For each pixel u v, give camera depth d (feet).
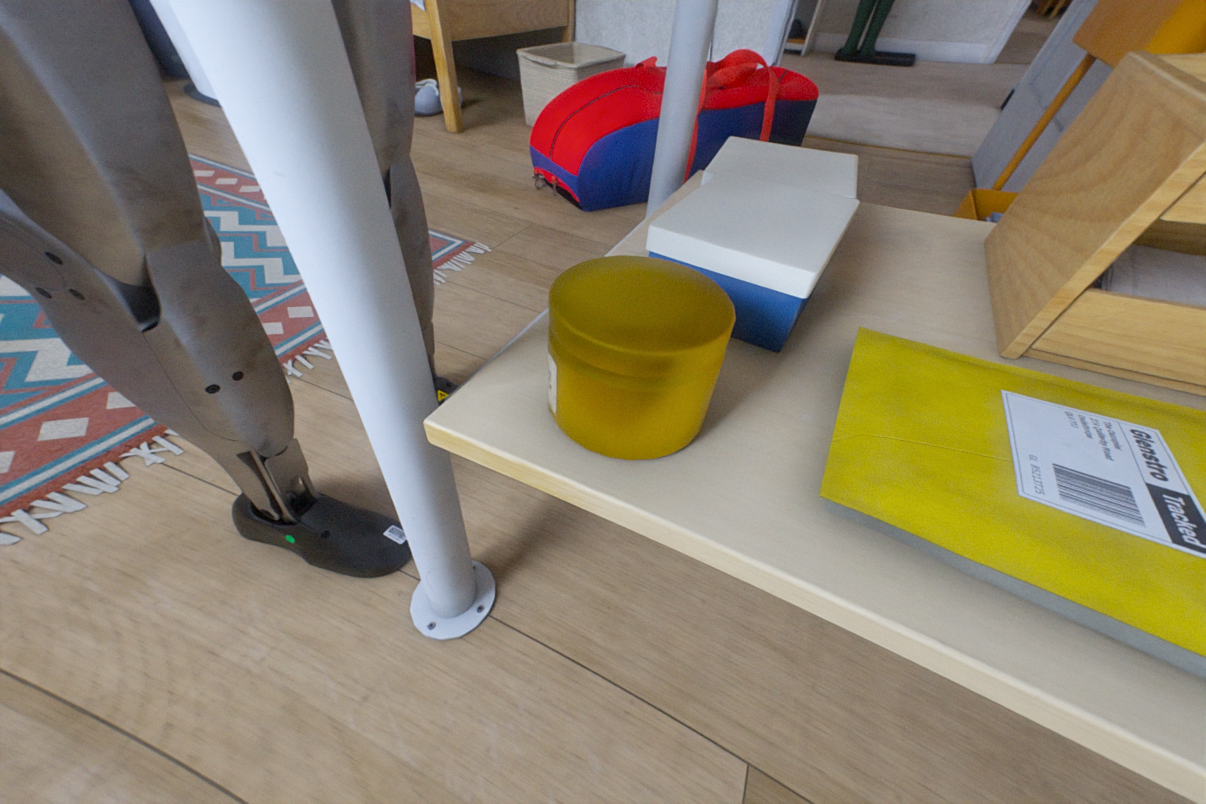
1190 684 0.777
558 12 7.030
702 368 0.862
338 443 2.286
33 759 1.472
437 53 5.425
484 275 3.562
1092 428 1.026
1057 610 0.812
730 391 1.161
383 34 1.381
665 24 7.009
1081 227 1.281
